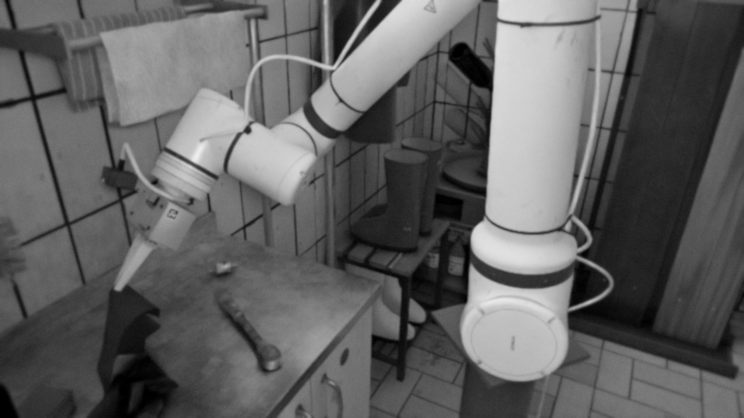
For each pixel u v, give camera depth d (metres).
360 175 2.171
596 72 0.701
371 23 1.734
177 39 0.891
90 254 1.107
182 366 0.988
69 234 1.055
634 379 2.150
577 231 2.680
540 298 0.775
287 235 1.777
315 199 1.890
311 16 1.613
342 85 0.902
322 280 1.240
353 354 1.237
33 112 0.935
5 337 0.968
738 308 2.474
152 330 0.954
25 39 0.751
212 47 0.963
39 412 0.840
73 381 0.949
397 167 1.809
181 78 0.917
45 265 1.022
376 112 1.817
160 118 1.188
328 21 1.335
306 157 0.871
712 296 2.208
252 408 0.905
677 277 2.244
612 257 2.340
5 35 0.768
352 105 0.916
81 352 1.014
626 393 2.081
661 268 2.379
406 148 1.933
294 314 1.128
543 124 0.682
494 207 0.772
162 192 0.847
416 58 0.867
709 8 1.867
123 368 0.980
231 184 1.459
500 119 0.714
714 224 2.107
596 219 2.610
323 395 1.137
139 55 0.825
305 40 1.614
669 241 2.321
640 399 2.055
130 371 0.937
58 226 1.030
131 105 0.844
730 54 1.984
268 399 0.923
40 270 1.015
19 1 0.873
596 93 0.713
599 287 2.416
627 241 2.285
